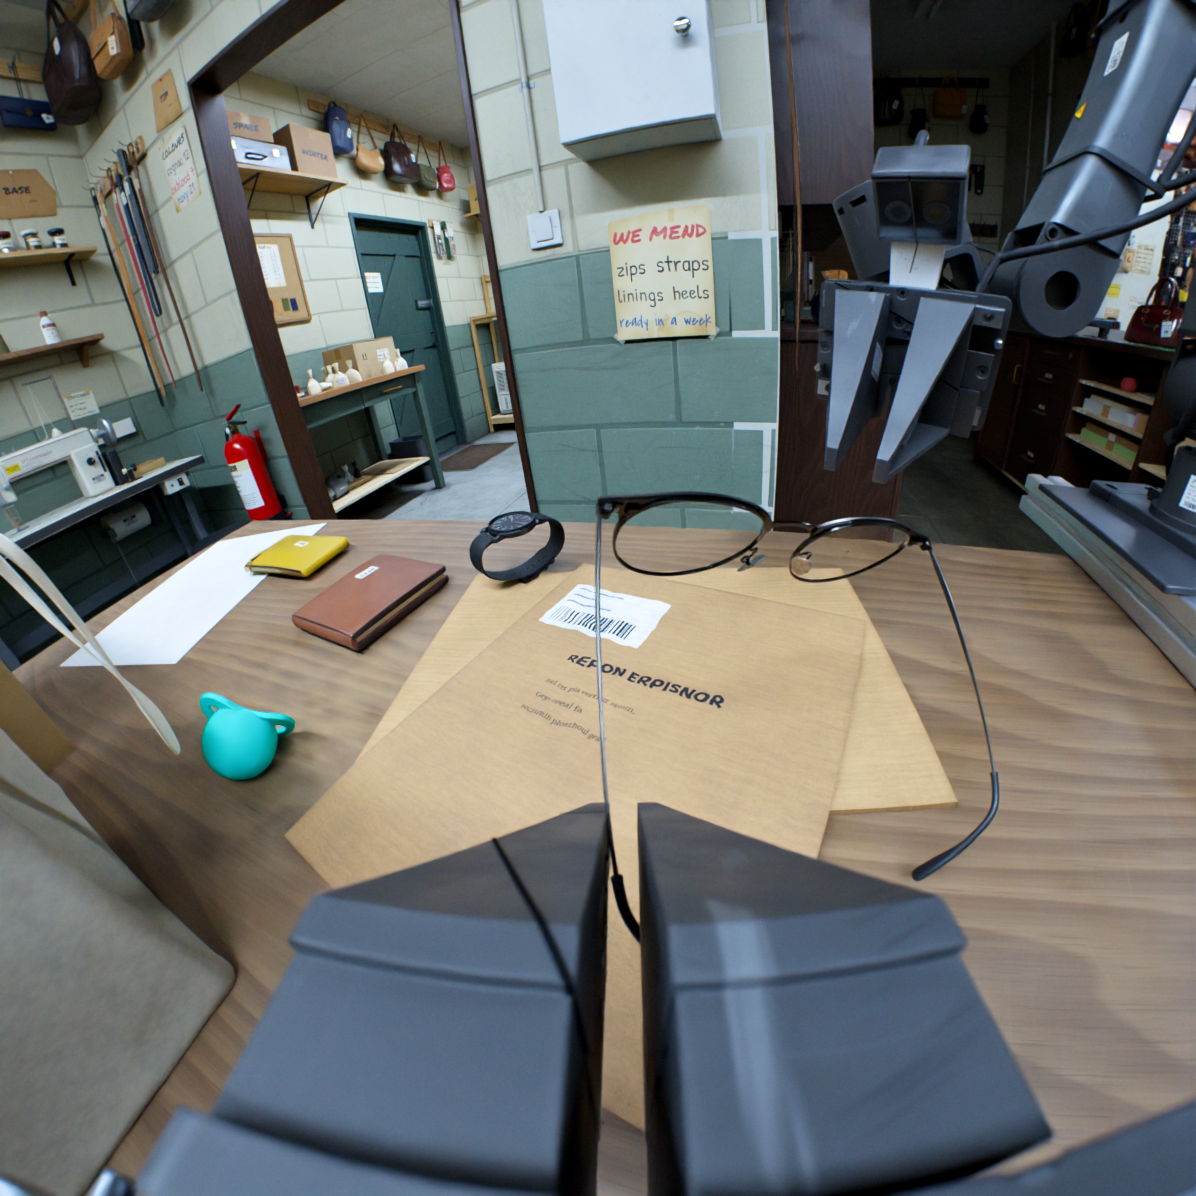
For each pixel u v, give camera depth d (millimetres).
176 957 113
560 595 343
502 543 453
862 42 728
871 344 184
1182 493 228
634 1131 97
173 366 1624
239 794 216
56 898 83
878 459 173
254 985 133
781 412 1281
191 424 1783
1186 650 190
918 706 222
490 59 776
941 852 155
